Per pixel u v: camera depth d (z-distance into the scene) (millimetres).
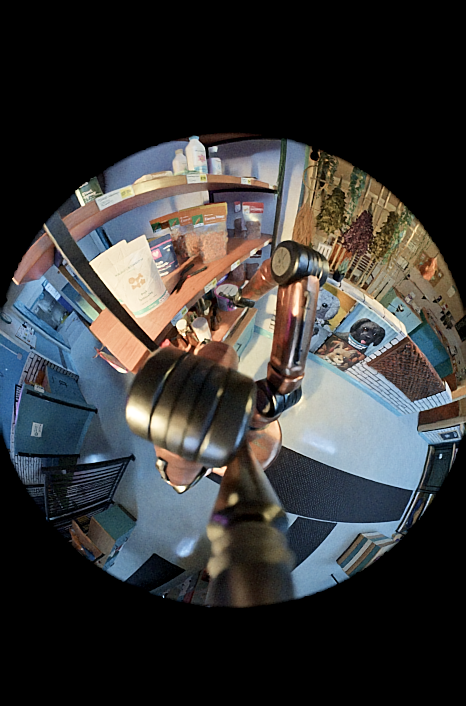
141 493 1125
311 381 1595
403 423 1193
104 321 409
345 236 435
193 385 88
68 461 1128
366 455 1156
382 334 757
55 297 1861
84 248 1151
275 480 1202
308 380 1602
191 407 82
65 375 1424
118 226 899
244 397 93
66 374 1468
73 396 1285
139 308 356
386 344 803
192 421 81
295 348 256
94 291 133
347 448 1244
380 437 1208
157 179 72
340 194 214
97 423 1458
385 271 1404
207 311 835
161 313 387
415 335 1454
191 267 481
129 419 80
